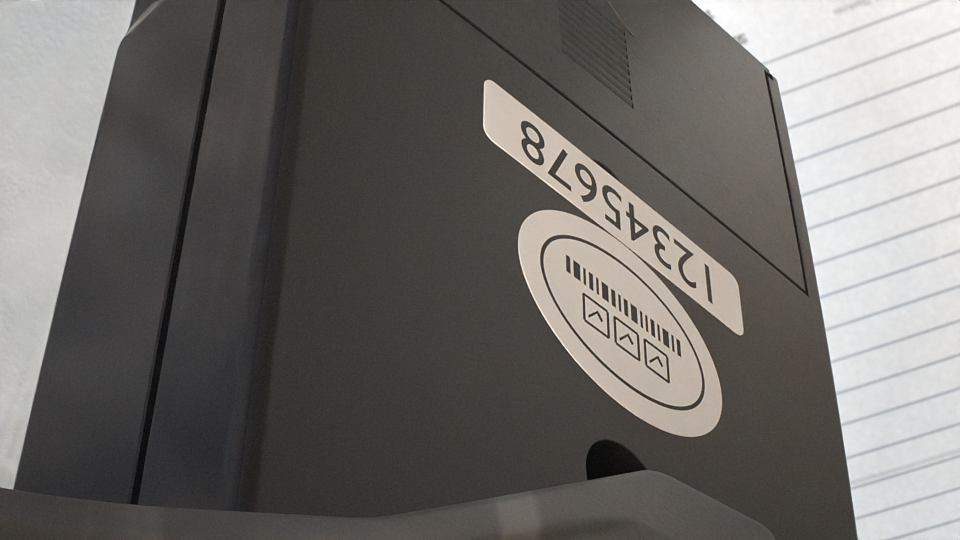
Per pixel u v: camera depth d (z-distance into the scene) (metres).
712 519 0.118
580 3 0.165
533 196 0.138
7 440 0.382
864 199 0.287
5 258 0.368
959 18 0.271
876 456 0.298
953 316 0.285
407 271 0.121
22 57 0.352
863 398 0.296
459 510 0.098
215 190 0.123
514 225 0.134
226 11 0.142
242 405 0.103
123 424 0.115
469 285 0.125
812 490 0.146
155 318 0.120
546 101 0.149
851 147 0.285
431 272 0.123
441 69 0.139
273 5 0.134
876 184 0.285
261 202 0.116
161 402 0.112
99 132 0.152
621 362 0.134
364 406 0.110
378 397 0.111
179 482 0.104
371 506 0.105
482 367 0.121
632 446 0.129
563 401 0.125
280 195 0.116
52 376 0.130
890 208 0.285
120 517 0.069
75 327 0.132
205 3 0.147
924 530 0.298
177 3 0.153
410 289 0.120
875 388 0.295
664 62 0.171
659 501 0.115
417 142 0.130
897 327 0.290
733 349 0.149
